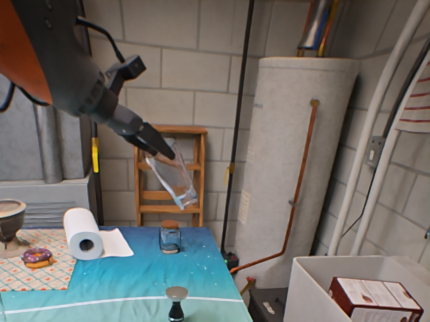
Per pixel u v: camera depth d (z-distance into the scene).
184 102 1.925
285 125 1.649
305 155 1.656
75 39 0.523
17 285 0.971
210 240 1.342
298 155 1.710
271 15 1.771
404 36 1.203
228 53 1.816
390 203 1.578
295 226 1.938
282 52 1.863
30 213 1.427
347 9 1.846
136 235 1.330
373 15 1.678
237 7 1.724
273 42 1.828
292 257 2.061
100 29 0.546
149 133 0.625
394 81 1.517
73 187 1.406
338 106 1.607
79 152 1.402
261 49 1.835
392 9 1.591
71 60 0.516
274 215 1.912
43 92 0.532
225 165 2.189
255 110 1.763
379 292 1.219
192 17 1.704
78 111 0.573
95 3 1.624
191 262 1.174
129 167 2.080
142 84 1.825
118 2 1.634
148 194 2.103
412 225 1.456
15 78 0.513
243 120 2.045
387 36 1.584
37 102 0.578
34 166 1.394
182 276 1.088
